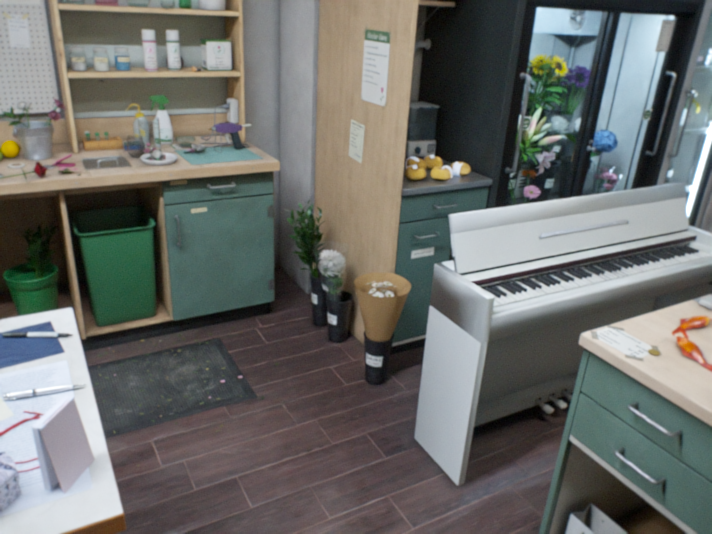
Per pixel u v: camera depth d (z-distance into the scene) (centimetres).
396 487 219.7
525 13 255.9
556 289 213.3
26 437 107.8
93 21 289.1
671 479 132.3
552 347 260.1
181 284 295.9
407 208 265.5
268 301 325.0
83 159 274.5
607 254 236.1
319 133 316.3
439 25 299.6
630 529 188.3
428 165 289.7
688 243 266.2
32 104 288.1
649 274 231.8
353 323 316.3
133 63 304.8
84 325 290.5
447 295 208.6
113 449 230.0
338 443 239.9
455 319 206.6
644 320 153.8
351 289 312.1
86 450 101.6
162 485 214.6
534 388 263.0
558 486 165.6
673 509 133.1
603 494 181.0
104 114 307.2
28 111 278.8
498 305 200.0
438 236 281.1
